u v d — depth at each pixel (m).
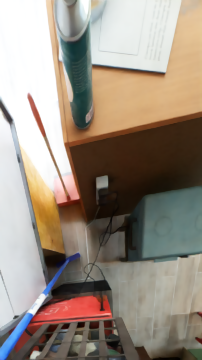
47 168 1.170
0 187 0.482
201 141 0.504
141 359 1.522
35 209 0.779
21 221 0.607
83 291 0.956
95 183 0.684
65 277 1.519
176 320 1.625
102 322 0.477
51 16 0.351
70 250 1.408
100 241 1.357
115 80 0.384
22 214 0.621
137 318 1.650
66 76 0.315
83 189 0.724
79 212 1.276
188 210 0.681
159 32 0.347
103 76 0.383
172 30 0.345
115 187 0.744
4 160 0.520
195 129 0.451
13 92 1.016
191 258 1.359
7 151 0.545
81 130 0.427
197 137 0.484
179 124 0.426
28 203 0.677
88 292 0.902
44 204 0.929
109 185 0.717
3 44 0.934
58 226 1.242
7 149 0.546
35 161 1.158
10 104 1.040
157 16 0.339
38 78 0.981
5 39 0.925
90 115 0.398
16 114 1.058
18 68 0.970
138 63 0.368
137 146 0.490
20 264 0.571
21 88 1.005
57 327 0.483
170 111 0.399
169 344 1.759
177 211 0.685
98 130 0.425
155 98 0.392
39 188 0.862
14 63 0.963
